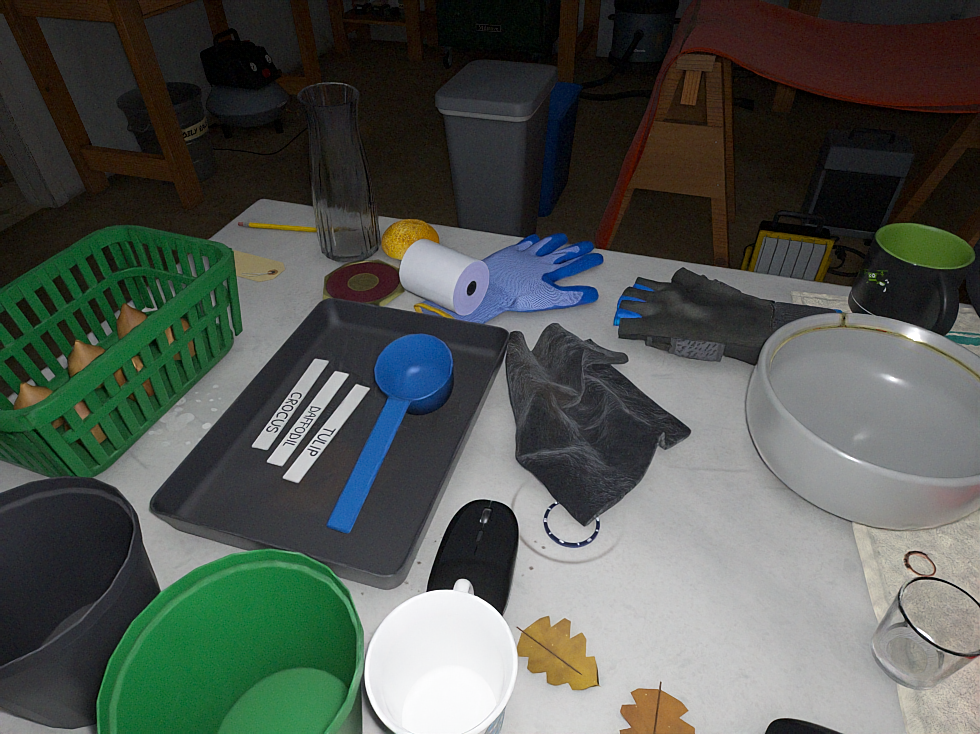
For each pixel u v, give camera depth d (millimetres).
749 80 3543
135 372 568
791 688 424
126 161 2493
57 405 490
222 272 629
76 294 664
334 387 643
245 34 3383
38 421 484
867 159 2056
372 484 554
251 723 412
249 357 690
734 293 689
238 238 882
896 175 2059
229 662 406
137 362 617
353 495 528
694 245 2248
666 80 1678
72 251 654
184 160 2432
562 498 528
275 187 2656
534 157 2013
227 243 872
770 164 2730
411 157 2856
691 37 1632
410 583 486
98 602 351
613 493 532
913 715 406
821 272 1852
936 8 3268
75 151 2516
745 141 2917
